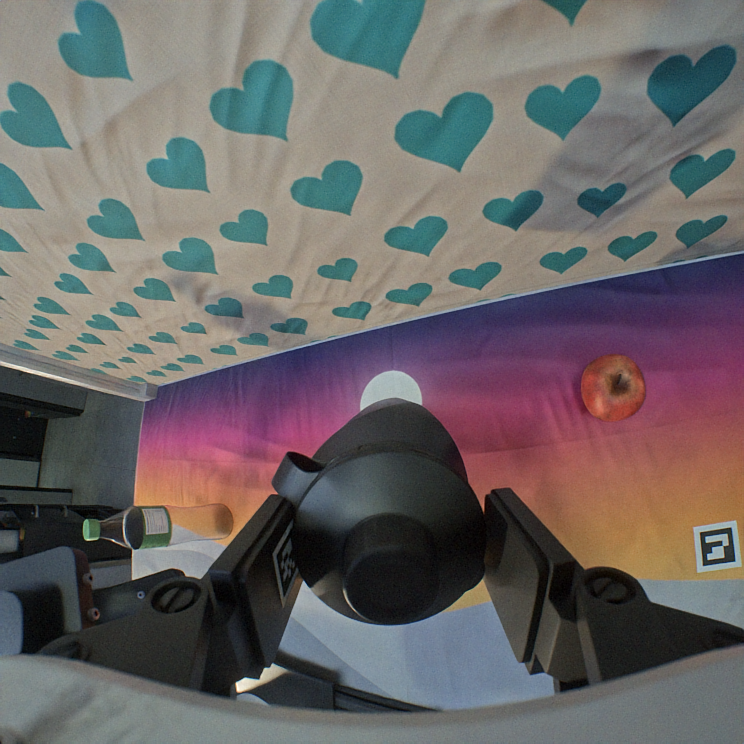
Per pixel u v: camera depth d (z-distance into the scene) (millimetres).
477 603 304
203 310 401
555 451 322
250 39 119
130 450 2146
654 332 301
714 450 238
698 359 269
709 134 149
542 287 378
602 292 342
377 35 124
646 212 236
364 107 167
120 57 110
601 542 269
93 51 103
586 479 297
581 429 315
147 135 160
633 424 289
